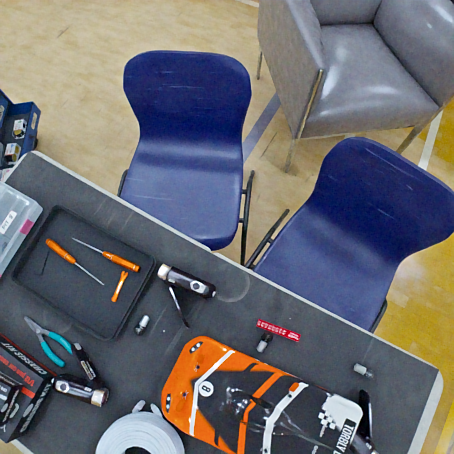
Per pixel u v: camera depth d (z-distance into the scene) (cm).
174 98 99.6
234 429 50.5
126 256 70.9
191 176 111.4
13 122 148.3
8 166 139.4
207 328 66.0
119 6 210.5
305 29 98.8
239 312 67.0
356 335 64.6
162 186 109.8
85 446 57.6
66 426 58.9
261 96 177.8
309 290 96.8
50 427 58.8
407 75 124.1
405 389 60.4
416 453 56.2
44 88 184.8
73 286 68.6
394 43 124.2
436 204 74.7
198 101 99.6
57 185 78.0
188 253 71.6
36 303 67.8
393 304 137.4
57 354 64.0
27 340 65.0
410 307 136.6
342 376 61.8
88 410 60.1
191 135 113.0
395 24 120.1
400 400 59.6
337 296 96.1
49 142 170.4
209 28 199.1
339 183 89.6
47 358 63.7
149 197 107.9
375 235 96.6
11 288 69.0
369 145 76.5
